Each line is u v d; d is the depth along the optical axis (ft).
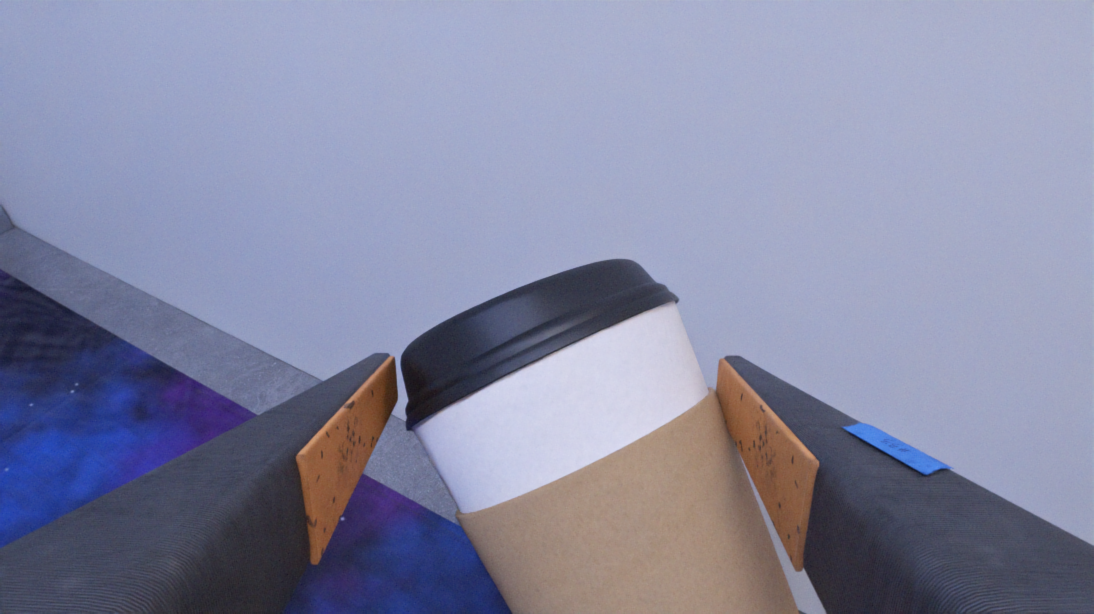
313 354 1.842
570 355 0.344
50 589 0.172
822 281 0.905
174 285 2.074
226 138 1.447
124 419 1.764
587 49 0.885
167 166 1.656
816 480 0.266
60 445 1.683
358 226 1.383
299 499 0.272
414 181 1.213
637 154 0.940
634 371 0.355
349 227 1.402
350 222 1.389
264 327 1.906
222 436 0.282
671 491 0.341
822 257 0.885
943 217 0.774
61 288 2.253
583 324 0.348
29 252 2.435
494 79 0.991
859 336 0.925
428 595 1.385
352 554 1.458
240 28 1.214
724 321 1.034
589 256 1.100
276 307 1.793
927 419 0.945
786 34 0.747
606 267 0.383
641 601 0.332
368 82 1.127
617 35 0.852
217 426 1.754
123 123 1.647
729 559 0.347
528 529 0.345
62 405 1.799
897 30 0.688
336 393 0.341
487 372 0.345
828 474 0.257
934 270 0.816
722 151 0.871
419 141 1.147
